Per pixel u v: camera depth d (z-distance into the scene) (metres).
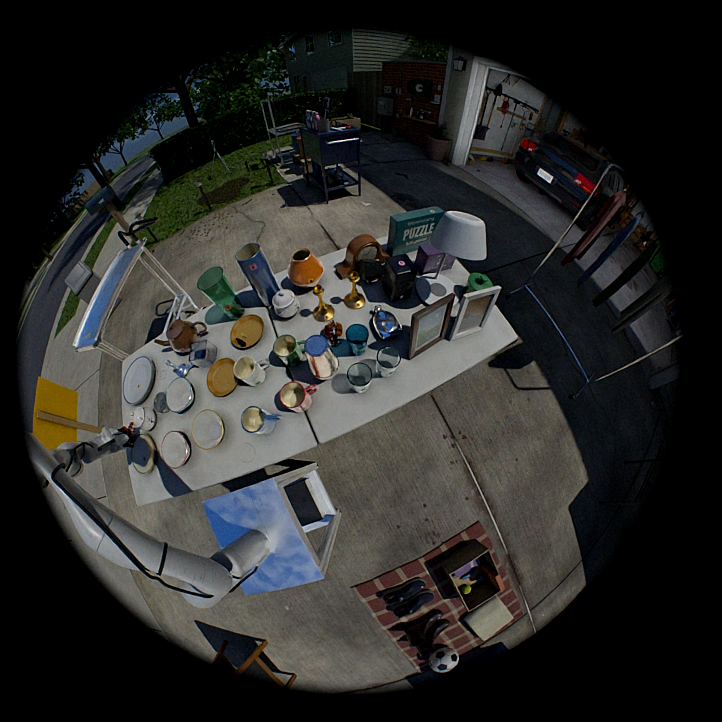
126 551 0.161
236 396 0.723
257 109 3.256
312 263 0.768
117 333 1.805
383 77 2.516
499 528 1.048
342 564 1.042
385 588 0.951
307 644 0.747
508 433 1.298
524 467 1.192
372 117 3.930
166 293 1.947
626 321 0.691
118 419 1.415
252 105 3.117
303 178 2.721
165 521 1.102
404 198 2.365
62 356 1.785
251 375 0.654
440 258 0.816
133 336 1.762
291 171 2.891
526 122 2.293
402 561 1.031
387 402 0.699
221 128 3.320
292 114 3.777
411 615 0.842
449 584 0.922
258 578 0.465
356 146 1.761
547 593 0.712
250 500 0.571
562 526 0.951
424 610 0.851
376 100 3.337
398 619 0.835
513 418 1.334
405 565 1.011
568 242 2.169
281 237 2.116
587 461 1.116
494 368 1.485
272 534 0.530
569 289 1.790
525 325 1.616
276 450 0.652
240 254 0.660
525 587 0.798
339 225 2.144
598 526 0.848
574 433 1.227
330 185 2.204
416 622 0.795
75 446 0.298
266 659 0.640
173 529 1.083
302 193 2.502
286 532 0.534
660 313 1.689
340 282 0.888
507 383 1.435
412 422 1.377
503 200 2.489
